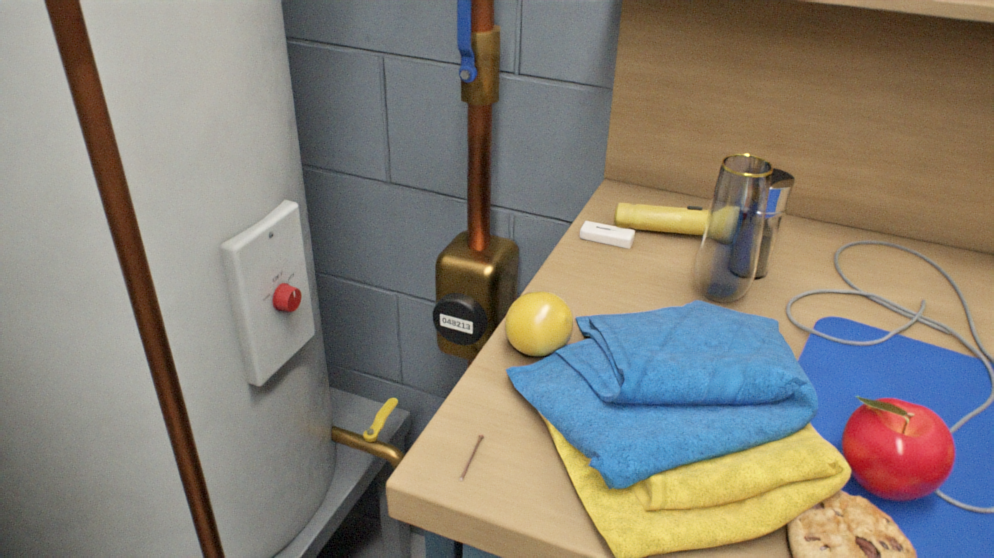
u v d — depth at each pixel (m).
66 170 0.722
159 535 0.990
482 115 1.018
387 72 1.125
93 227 0.759
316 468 1.173
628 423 0.612
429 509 0.604
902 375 0.726
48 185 0.723
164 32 0.722
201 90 0.774
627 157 1.033
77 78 0.572
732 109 0.949
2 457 0.890
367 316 1.392
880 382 0.717
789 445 0.589
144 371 0.863
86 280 0.783
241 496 1.035
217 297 0.882
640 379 0.614
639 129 1.007
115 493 0.932
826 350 0.754
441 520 0.605
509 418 0.672
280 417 1.044
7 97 0.673
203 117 0.786
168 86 0.744
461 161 1.153
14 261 0.751
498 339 0.763
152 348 0.708
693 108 0.966
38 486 0.912
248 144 0.851
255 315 0.915
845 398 0.697
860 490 0.609
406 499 0.609
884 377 0.723
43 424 0.860
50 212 0.736
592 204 1.000
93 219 0.755
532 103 1.063
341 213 1.293
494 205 1.170
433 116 1.132
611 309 0.809
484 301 1.121
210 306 0.879
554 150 1.086
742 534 0.556
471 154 1.052
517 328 0.711
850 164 0.929
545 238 1.165
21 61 0.663
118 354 0.838
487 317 1.136
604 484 0.596
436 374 1.400
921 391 0.708
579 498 0.601
